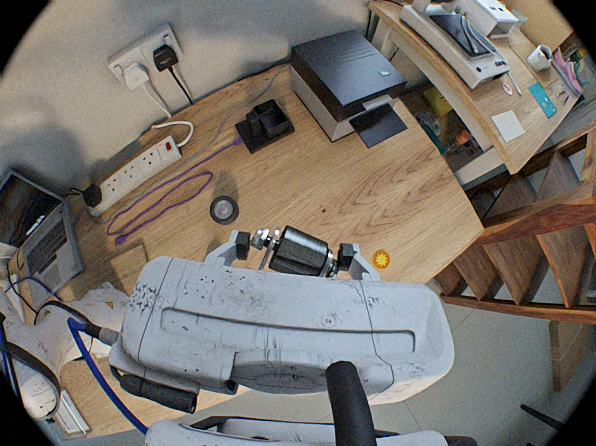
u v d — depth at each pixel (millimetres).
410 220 547
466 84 451
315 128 581
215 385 101
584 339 1071
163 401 88
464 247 540
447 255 535
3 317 138
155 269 138
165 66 399
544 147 1506
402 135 588
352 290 147
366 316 133
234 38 486
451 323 1210
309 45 457
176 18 350
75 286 468
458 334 1197
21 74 191
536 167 673
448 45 416
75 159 482
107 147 541
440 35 419
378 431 81
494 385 1123
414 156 578
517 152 424
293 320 126
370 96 442
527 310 610
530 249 693
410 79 1176
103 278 479
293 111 588
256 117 498
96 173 589
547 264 684
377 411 1103
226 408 1081
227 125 575
